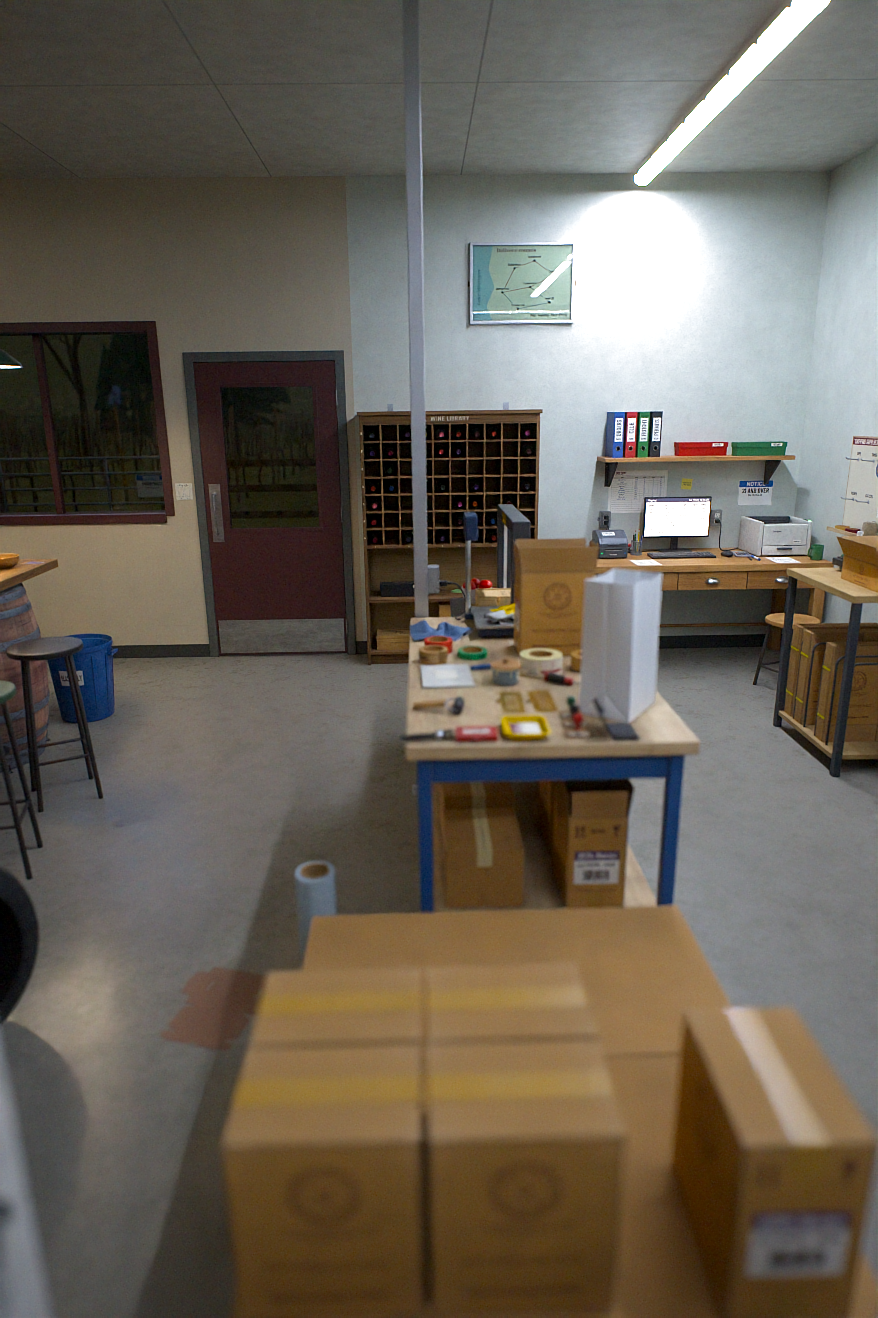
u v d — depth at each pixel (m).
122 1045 2.388
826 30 3.405
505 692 2.679
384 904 3.059
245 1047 2.374
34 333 5.663
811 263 5.575
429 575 3.658
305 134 4.575
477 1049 1.295
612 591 2.320
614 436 5.633
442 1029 1.338
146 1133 2.093
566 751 2.264
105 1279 1.739
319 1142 1.133
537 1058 1.275
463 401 5.780
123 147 4.752
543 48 3.537
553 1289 1.213
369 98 4.068
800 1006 2.507
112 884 3.215
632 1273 1.279
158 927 2.940
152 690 5.502
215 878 3.247
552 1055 1.281
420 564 3.650
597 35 3.422
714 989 1.905
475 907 2.609
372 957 2.035
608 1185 1.161
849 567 4.116
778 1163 1.126
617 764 2.320
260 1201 1.158
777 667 5.811
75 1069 2.302
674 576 5.459
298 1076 1.247
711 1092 1.245
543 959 2.016
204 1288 1.719
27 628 4.233
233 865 3.340
